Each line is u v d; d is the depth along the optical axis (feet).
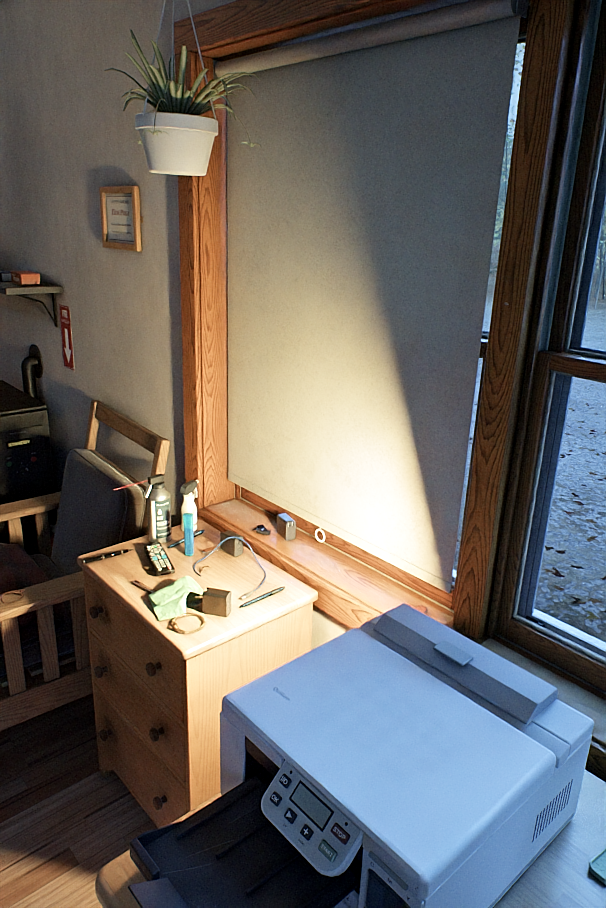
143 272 6.855
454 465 4.657
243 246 5.956
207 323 6.264
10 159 8.927
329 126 4.920
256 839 2.971
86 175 7.383
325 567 5.731
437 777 2.886
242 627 5.000
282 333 5.783
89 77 6.915
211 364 6.419
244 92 5.550
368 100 4.606
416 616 3.933
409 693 3.395
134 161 6.568
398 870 2.519
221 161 5.909
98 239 7.463
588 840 3.368
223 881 2.778
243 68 5.344
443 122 4.200
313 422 5.701
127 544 6.160
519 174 3.893
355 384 5.234
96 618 5.922
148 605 5.215
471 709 3.299
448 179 4.252
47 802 6.359
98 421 8.081
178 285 6.402
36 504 8.052
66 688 6.647
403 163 4.489
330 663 3.602
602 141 3.831
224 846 2.932
